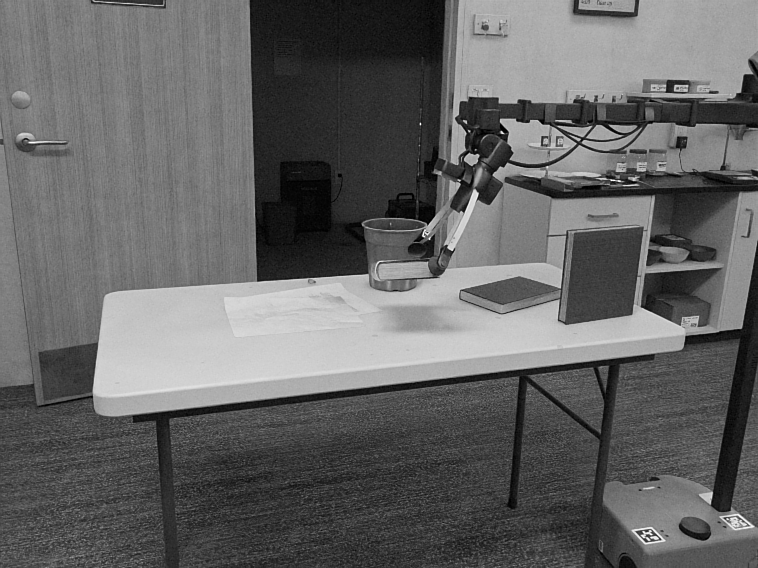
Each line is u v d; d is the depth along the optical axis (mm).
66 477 2281
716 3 3456
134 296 1702
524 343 1462
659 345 1533
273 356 1367
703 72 3542
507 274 1962
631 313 1646
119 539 1989
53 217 2581
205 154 2799
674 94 3312
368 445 2518
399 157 6166
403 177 6228
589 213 3064
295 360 1350
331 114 5880
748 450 2543
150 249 2786
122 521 2067
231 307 1626
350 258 5014
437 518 2115
